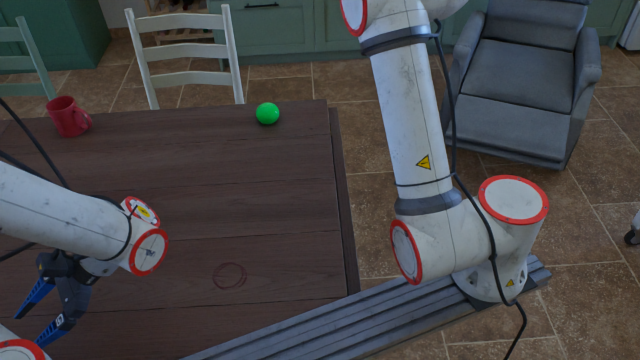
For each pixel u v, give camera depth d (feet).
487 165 7.638
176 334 3.044
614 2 9.326
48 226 1.837
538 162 6.153
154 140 4.486
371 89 9.306
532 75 6.776
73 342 3.029
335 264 3.387
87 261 2.782
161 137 4.514
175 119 4.712
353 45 9.720
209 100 9.261
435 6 2.399
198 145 4.405
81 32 9.753
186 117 4.728
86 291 2.855
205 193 3.951
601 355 5.317
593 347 5.388
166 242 2.495
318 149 4.295
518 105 6.963
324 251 3.474
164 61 10.420
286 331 2.911
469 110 6.580
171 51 5.800
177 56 5.856
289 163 4.176
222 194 3.935
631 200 6.967
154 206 3.868
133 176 4.137
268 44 9.640
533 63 7.039
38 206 1.767
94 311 3.187
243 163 4.200
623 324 5.572
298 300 3.196
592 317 5.656
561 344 5.433
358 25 2.422
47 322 3.139
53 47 9.855
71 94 9.632
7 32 5.547
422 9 2.359
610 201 6.970
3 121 4.818
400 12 2.301
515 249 2.644
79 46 9.844
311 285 3.270
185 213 3.798
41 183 1.817
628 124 8.234
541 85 6.651
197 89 9.559
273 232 3.622
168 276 3.369
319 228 3.632
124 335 3.052
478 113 6.527
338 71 9.827
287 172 4.094
